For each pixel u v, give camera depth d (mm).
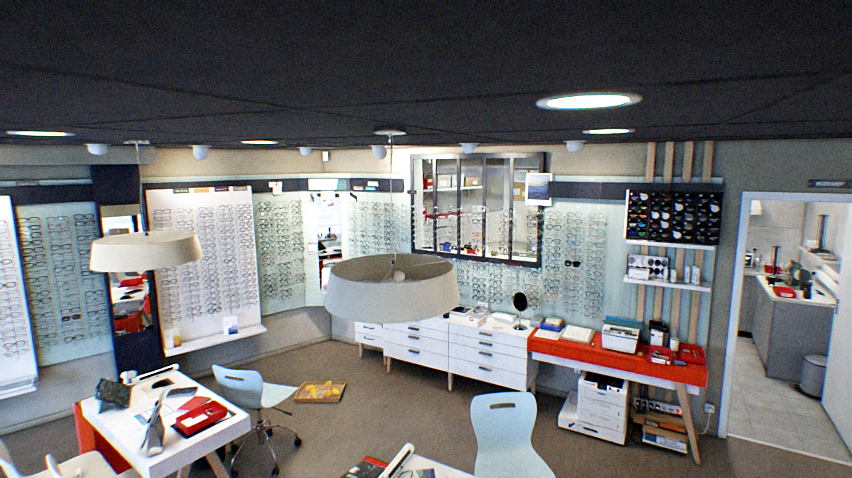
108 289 3932
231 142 3198
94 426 2803
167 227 4313
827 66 687
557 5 408
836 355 3876
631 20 453
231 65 651
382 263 2185
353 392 4419
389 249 4881
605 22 459
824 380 4112
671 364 3359
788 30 492
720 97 1026
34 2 391
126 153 3674
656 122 1710
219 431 2594
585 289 4010
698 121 1678
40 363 3846
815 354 4376
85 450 3080
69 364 4013
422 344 4480
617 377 3740
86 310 4014
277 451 3526
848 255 3784
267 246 5034
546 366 4348
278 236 4972
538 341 3839
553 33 498
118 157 3642
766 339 4715
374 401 4251
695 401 3729
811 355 4338
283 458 3443
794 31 496
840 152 3056
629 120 1615
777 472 3253
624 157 3738
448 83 816
